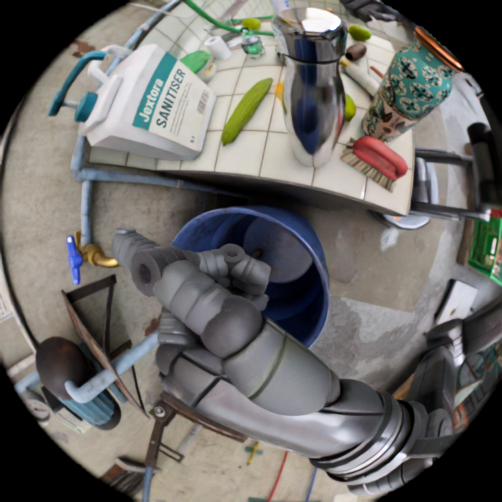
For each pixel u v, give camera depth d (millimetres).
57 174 135
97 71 59
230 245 96
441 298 798
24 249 92
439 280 794
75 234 211
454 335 120
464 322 117
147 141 195
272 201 1086
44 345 86
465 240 600
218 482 418
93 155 194
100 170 213
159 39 130
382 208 259
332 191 281
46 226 140
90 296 266
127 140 169
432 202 562
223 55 234
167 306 50
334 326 1140
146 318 476
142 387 445
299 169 283
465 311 613
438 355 101
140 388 433
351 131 235
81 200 196
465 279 668
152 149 234
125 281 376
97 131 128
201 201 645
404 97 79
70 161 153
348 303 1075
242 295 113
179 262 56
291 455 815
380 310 1006
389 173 200
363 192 257
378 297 992
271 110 268
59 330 166
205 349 51
